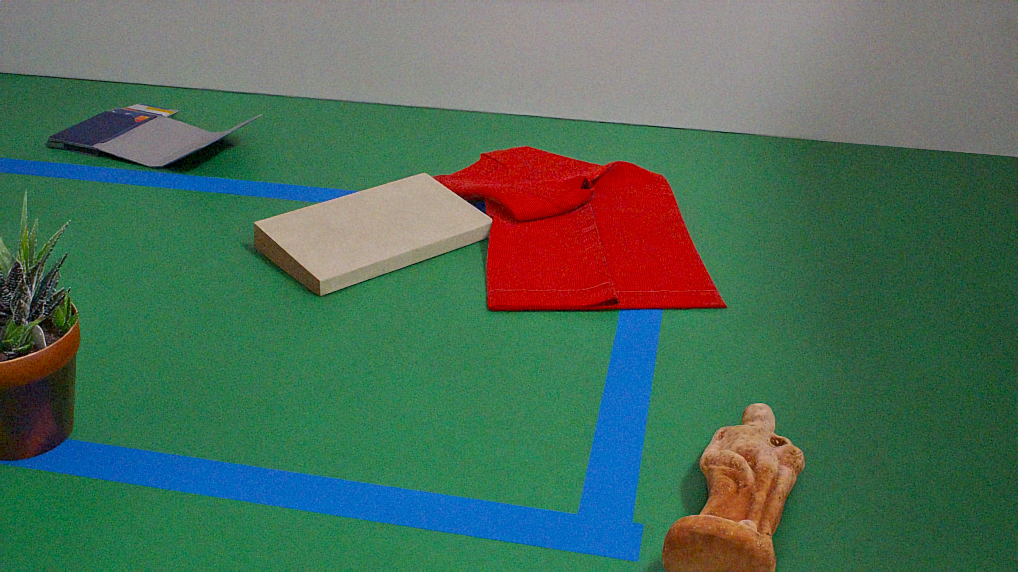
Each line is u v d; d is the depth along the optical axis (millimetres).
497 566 621
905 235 994
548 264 922
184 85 1302
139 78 1309
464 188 1029
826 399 768
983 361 814
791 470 661
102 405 748
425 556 626
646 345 825
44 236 964
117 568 614
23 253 680
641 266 927
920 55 1133
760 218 1020
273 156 1128
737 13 1147
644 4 1160
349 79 1260
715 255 954
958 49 1123
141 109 1222
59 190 1048
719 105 1196
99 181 1067
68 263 922
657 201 1041
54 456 699
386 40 1230
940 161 1147
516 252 939
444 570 617
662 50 1179
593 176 1041
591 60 1198
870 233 997
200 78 1294
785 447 672
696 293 889
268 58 1266
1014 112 1142
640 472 695
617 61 1194
